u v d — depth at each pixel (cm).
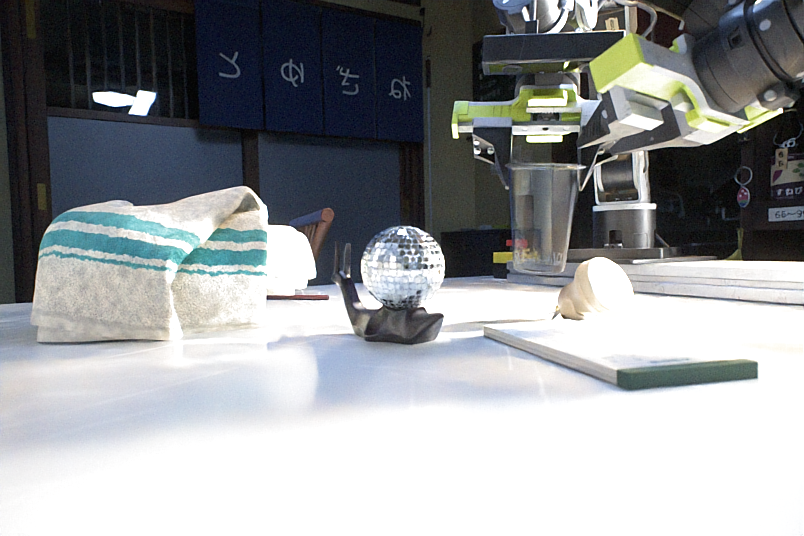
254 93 245.4
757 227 158.7
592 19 64.3
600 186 90.3
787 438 22.1
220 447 22.2
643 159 88.3
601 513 16.2
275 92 249.8
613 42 50.7
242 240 53.4
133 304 46.5
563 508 16.6
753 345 40.7
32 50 219.6
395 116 279.0
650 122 40.8
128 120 235.7
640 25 224.3
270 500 17.5
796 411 25.4
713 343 41.6
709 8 39.7
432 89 298.0
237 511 16.8
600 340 38.4
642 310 61.1
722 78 37.7
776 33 34.9
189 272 50.0
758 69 35.9
